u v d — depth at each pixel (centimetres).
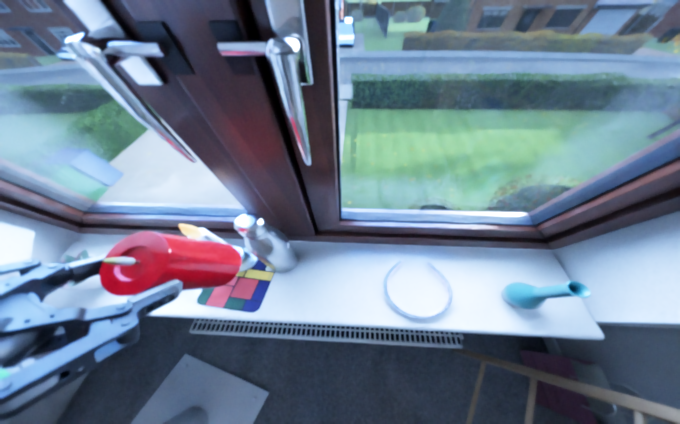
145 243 19.9
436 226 45.9
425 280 48.6
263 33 15.2
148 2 13.2
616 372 87.4
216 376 110.2
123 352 118.6
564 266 49.7
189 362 114.1
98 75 14.6
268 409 102.9
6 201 42.2
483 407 101.8
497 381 107.6
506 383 107.1
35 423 93.8
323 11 13.9
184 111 21.5
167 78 18.5
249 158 26.2
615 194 32.0
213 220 48.1
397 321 43.6
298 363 113.9
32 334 12.9
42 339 13.6
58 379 11.9
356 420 99.9
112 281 19.0
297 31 14.1
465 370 110.6
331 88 18.8
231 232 52.1
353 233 51.1
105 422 101.3
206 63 16.3
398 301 46.0
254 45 13.9
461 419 99.4
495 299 45.8
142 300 17.0
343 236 50.7
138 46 14.3
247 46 13.9
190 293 47.9
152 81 18.2
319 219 44.4
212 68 16.6
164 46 14.7
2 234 45.2
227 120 21.1
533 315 43.7
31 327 12.8
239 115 20.5
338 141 26.0
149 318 129.2
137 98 16.6
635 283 37.4
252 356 116.3
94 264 19.7
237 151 25.2
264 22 14.6
